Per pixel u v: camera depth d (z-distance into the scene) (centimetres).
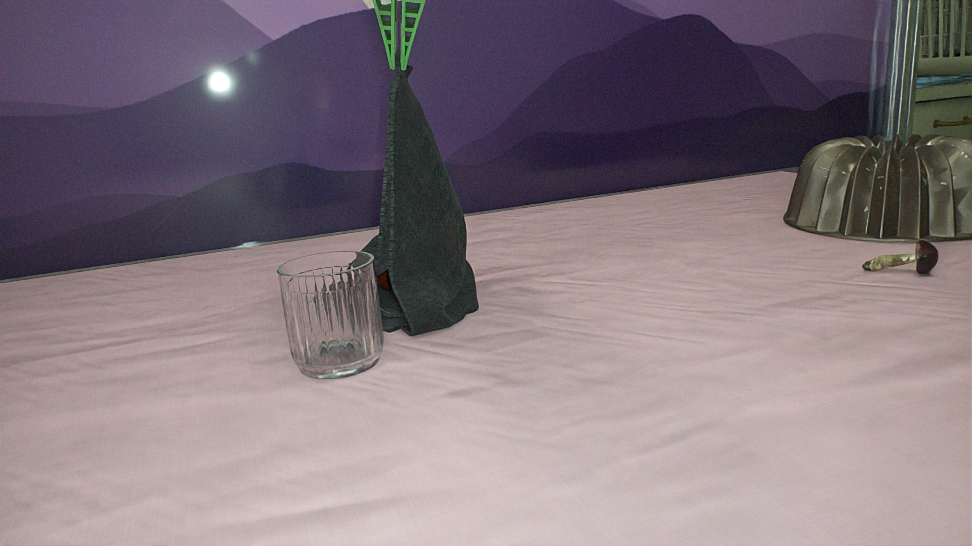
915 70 145.5
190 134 105.3
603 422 48.2
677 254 87.6
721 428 46.2
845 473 40.4
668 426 47.0
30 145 98.6
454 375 57.5
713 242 91.9
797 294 70.2
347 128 112.9
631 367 56.4
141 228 105.9
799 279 74.7
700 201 118.1
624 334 63.3
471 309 71.2
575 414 49.6
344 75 110.9
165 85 102.6
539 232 104.8
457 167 120.7
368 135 114.3
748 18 133.6
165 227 107.1
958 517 36.0
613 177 131.6
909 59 144.3
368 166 115.5
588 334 64.0
